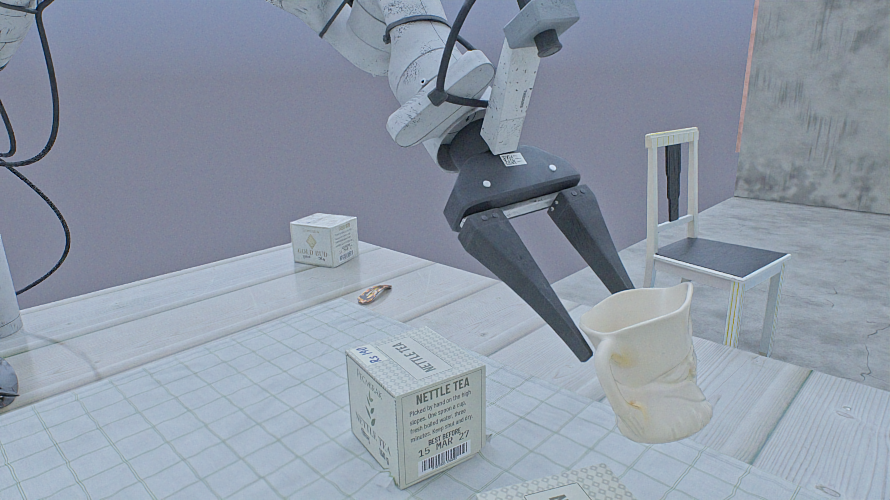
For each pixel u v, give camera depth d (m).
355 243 1.090
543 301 0.387
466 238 0.412
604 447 0.525
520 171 0.439
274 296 0.908
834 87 4.662
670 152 2.281
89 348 0.743
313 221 1.057
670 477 0.485
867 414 0.568
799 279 3.237
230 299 0.899
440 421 0.481
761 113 5.067
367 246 1.164
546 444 0.531
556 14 0.361
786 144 4.988
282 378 0.658
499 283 0.944
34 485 0.491
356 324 0.797
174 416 0.588
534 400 0.603
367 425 0.512
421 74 0.472
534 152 0.458
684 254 2.249
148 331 0.790
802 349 2.433
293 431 0.559
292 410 0.594
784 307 2.863
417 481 0.483
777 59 4.891
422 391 0.463
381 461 0.500
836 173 4.785
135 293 0.933
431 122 0.430
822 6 4.596
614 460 0.508
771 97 4.986
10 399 0.619
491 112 0.428
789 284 3.166
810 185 4.934
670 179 2.302
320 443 0.540
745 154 5.232
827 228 4.247
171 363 0.698
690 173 2.417
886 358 2.344
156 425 0.573
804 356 2.374
